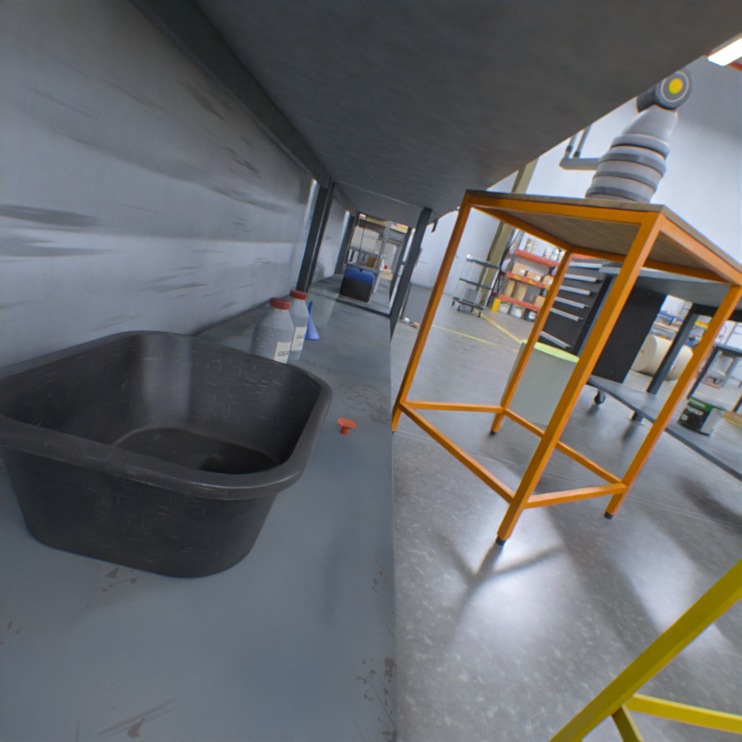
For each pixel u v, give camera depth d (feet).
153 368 2.049
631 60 1.487
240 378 2.149
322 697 1.148
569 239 4.572
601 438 7.298
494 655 2.342
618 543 3.970
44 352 2.238
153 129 2.601
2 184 1.728
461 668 2.202
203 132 3.208
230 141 3.711
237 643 1.219
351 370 4.111
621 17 1.292
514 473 4.785
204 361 2.127
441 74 2.067
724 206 33.211
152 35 2.345
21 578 1.204
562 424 3.007
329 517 1.894
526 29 1.503
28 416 1.386
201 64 2.389
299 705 1.111
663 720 2.265
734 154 31.998
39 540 1.318
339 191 8.577
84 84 1.987
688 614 1.327
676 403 3.943
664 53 1.393
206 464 1.964
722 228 33.746
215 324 4.685
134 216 2.669
